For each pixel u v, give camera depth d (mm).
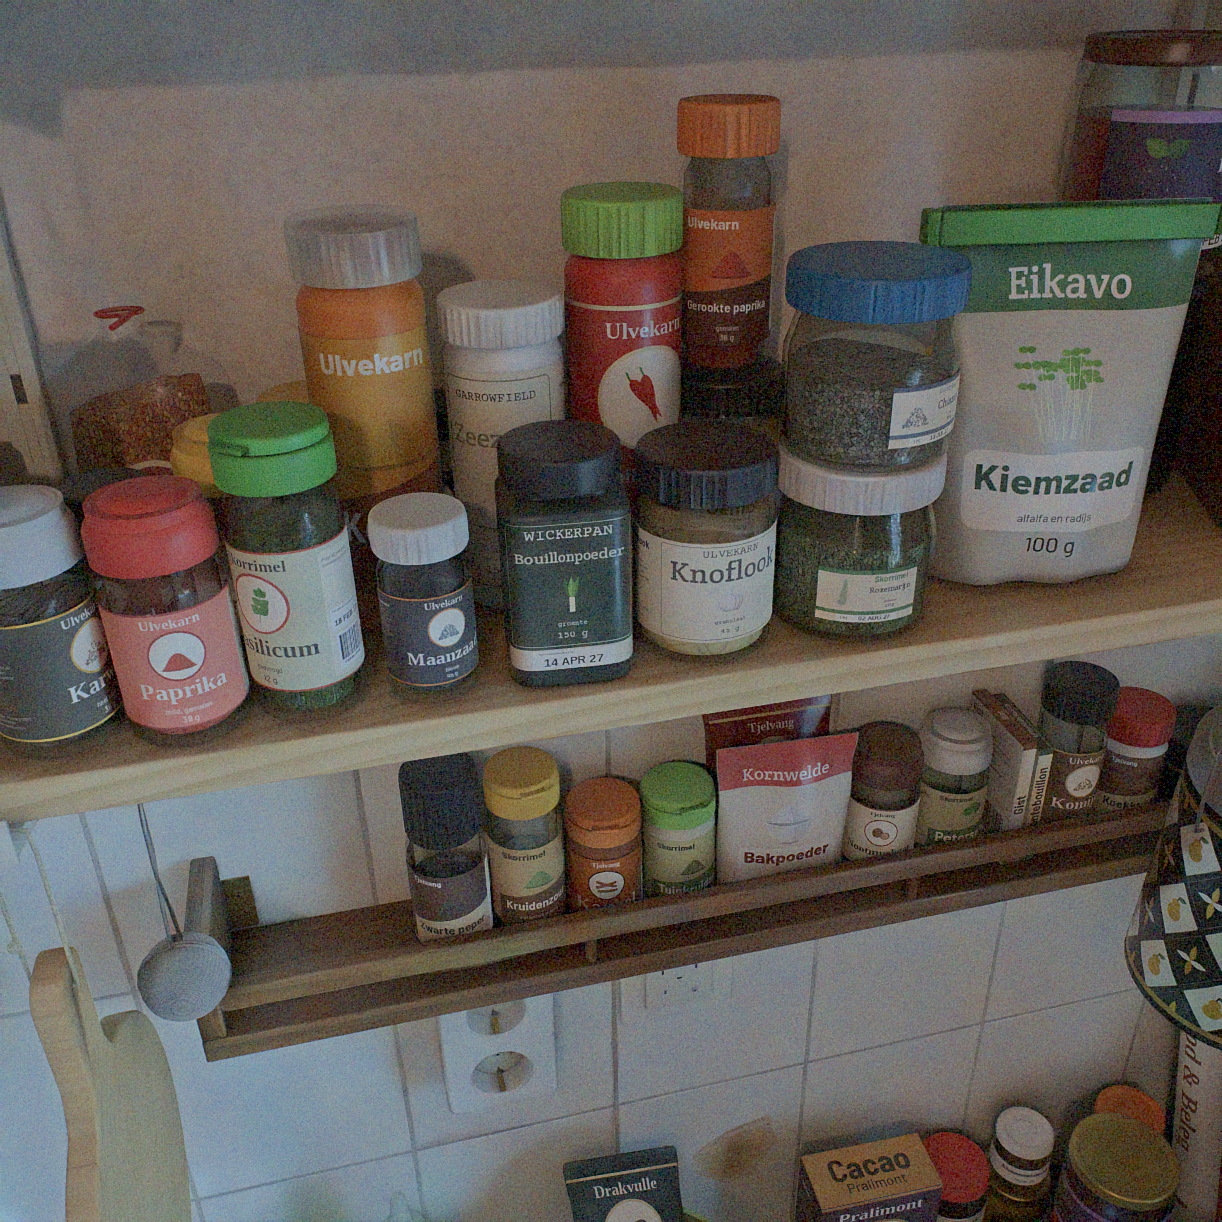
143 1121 545
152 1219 537
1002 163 607
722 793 690
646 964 693
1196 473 618
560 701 465
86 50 487
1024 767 716
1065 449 500
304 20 501
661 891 707
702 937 701
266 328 557
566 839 690
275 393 533
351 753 452
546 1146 878
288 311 555
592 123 549
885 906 721
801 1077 913
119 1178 491
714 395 534
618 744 719
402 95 524
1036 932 900
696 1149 923
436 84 525
